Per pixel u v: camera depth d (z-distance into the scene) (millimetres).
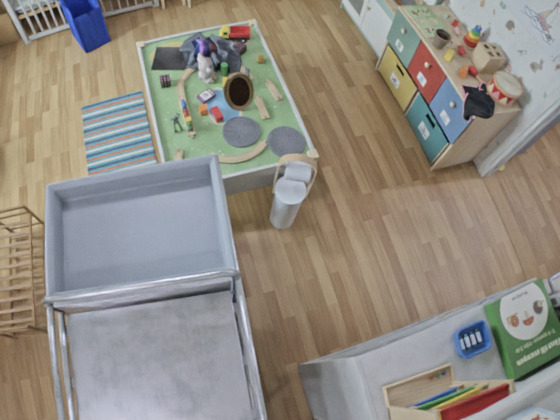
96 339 1196
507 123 2044
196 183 1396
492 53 1879
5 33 2827
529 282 1129
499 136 2177
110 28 2960
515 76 1880
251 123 2031
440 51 2028
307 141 1989
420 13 2143
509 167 2502
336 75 2758
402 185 2431
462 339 1053
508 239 2295
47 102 2681
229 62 2174
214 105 2084
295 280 2211
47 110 2653
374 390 1025
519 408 657
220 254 1303
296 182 1999
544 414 604
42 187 2424
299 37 2902
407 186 2428
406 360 1053
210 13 3006
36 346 2059
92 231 1330
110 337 1199
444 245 2283
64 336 1200
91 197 1377
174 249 1308
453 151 2245
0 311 1911
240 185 2024
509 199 2405
